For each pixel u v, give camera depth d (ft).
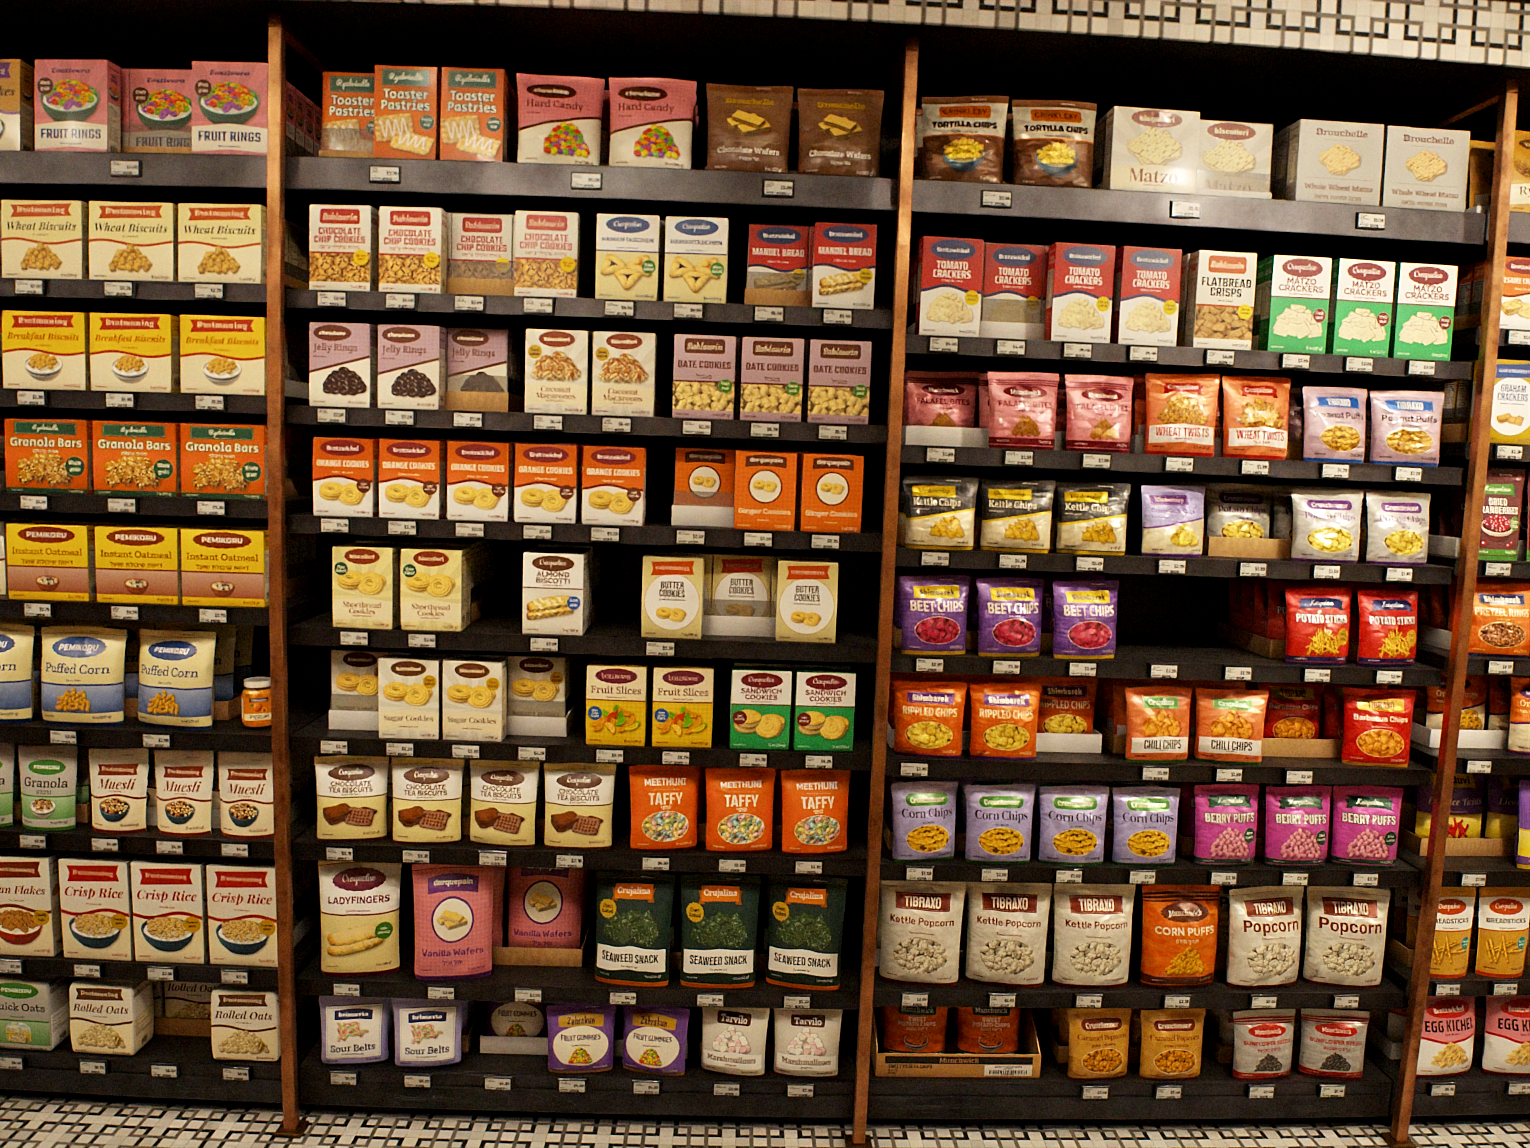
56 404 7.653
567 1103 8.327
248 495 7.798
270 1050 8.266
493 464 7.815
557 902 8.567
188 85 7.683
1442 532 8.548
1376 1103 8.527
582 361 7.761
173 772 8.088
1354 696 8.330
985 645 8.042
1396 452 7.999
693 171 7.585
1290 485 8.661
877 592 9.349
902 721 8.162
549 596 7.931
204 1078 8.223
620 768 9.454
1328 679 8.099
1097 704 8.988
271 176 7.327
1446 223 7.767
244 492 7.794
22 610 7.806
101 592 7.829
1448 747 8.007
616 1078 8.311
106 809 8.029
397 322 8.545
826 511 7.919
